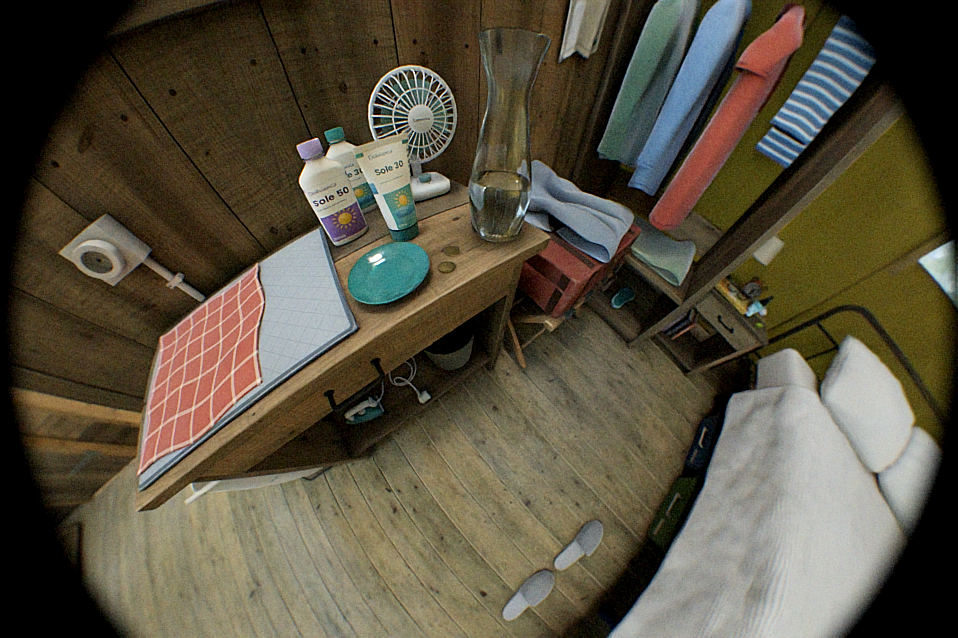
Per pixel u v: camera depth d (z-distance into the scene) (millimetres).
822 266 335
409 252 263
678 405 863
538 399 902
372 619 362
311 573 420
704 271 640
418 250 261
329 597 380
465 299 345
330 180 207
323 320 209
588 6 200
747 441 421
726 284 621
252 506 508
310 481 631
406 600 426
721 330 672
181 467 98
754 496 280
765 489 265
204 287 224
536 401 897
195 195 145
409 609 406
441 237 303
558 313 550
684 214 550
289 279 245
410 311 229
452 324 378
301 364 180
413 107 224
